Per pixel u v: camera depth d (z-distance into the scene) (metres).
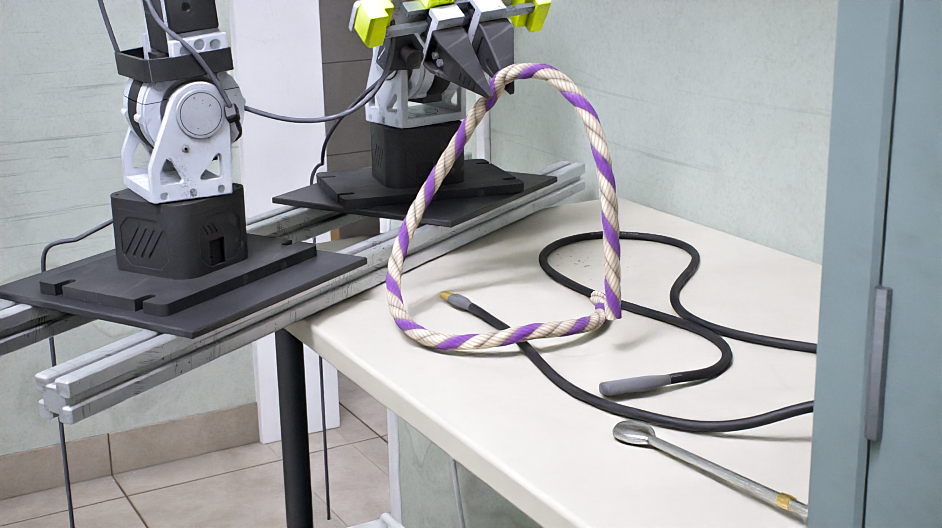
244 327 0.968
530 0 1.028
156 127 0.957
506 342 0.925
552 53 1.481
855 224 0.412
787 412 0.773
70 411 0.825
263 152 2.495
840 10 0.404
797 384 0.874
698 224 1.279
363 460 2.563
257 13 2.424
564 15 1.448
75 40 2.303
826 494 0.443
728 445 0.782
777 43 1.156
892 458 0.414
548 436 0.799
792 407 0.773
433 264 1.163
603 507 0.708
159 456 2.561
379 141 1.266
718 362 0.895
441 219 1.170
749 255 1.172
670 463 0.759
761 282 1.093
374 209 1.210
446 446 0.823
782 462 0.758
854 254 0.415
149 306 0.923
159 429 2.547
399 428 2.031
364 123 4.055
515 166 1.593
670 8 1.281
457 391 0.872
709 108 1.251
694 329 0.970
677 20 1.274
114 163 2.387
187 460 2.580
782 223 1.185
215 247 0.997
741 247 1.197
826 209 0.423
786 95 1.155
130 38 2.348
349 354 0.948
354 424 2.734
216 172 2.485
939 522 0.400
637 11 1.329
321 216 1.270
